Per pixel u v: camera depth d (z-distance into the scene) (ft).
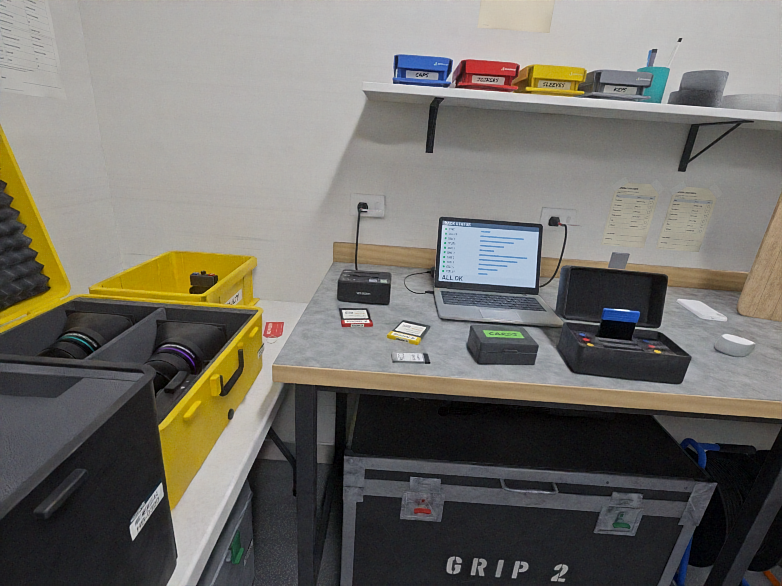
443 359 2.685
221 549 2.798
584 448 3.306
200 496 2.172
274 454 5.676
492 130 4.188
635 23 3.834
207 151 4.327
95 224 4.318
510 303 3.646
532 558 3.377
